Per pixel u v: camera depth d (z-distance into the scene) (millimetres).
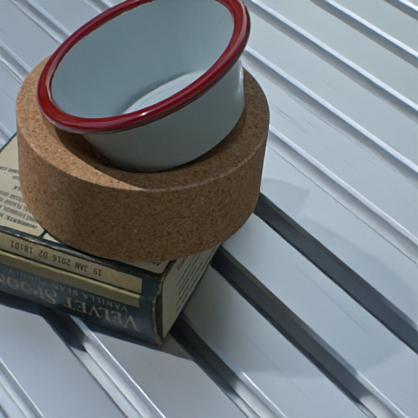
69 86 390
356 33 566
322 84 528
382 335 398
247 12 366
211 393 377
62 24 573
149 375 383
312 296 414
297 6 588
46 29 587
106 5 593
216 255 440
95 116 399
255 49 553
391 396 376
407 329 407
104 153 374
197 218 371
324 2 598
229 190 372
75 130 353
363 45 557
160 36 405
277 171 474
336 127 515
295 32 573
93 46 400
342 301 412
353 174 473
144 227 367
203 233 378
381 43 570
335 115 512
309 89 525
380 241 439
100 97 403
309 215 451
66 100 385
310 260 448
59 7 587
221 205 374
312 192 463
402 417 369
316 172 481
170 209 363
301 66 541
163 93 406
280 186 466
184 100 342
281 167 477
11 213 396
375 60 545
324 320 404
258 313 407
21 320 404
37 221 395
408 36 564
